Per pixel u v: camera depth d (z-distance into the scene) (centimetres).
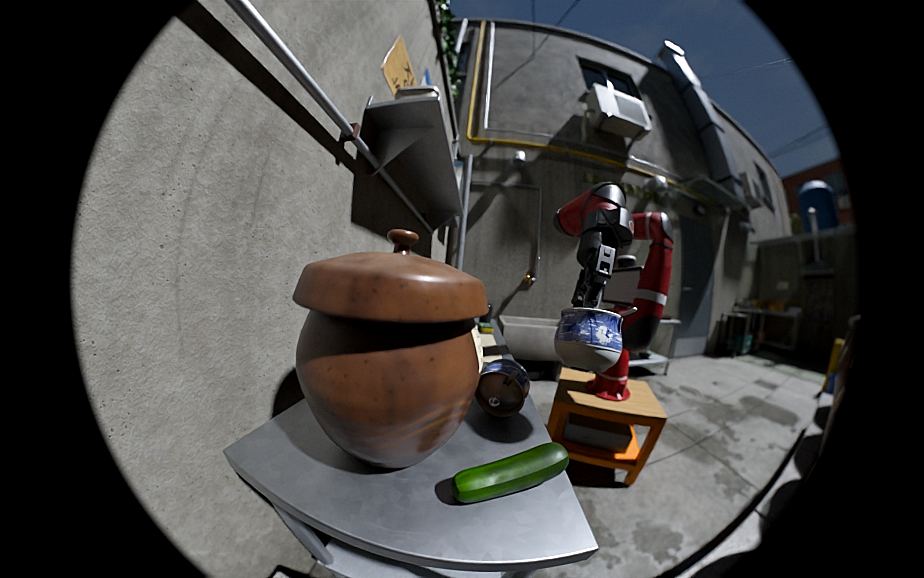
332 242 40.3
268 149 19.2
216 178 12.5
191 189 9.4
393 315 13.1
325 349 13.6
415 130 48.5
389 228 69.0
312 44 16.1
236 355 17.8
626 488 42.2
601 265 25.7
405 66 50.6
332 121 30.7
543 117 193.9
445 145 57.1
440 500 14.4
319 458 16.0
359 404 12.6
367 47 29.4
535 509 13.0
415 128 48.5
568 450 60.9
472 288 18.7
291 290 29.7
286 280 28.4
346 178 41.0
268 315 24.6
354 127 34.2
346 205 43.2
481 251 197.0
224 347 15.9
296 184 27.1
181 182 7.7
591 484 49.8
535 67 194.6
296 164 25.8
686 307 180.4
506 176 196.2
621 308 66.4
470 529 10.9
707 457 35.7
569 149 192.0
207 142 9.3
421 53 58.6
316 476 13.2
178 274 9.4
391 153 48.8
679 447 51.9
